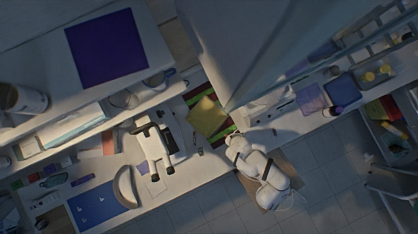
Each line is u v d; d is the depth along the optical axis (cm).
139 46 50.0
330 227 209.5
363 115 193.0
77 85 49.5
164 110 122.4
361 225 209.6
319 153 214.5
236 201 211.5
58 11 46.7
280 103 110.0
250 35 20.8
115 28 50.3
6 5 40.4
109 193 123.5
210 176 124.7
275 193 98.7
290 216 210.4
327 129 216.2
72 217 123.3
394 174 212.9
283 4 13.6
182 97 128.0
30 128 48.8
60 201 123.9
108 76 49.5
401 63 129.1
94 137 117.5
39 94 46.1
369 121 192.6
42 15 45.8
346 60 129.3
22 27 46.4
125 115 81.1
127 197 123.8
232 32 25.4
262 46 19.6
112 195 123.5
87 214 122.7
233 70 33.4
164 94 81.6
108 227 122.9
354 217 210.1
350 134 215.8
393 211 210.4
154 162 89.7
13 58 50.0
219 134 126.0
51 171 115.8
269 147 125.8
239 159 98.7
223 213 210.7
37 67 49.8
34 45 50.2
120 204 123.4
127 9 50.6
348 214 210.3
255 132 126.4
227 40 28.9
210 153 125.6
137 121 95.5
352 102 126.5
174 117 123.8
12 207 129.0
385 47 128.6
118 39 50.1
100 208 123.3
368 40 50.1
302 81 128.5
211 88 127.9
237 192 212.1
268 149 125.7
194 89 127.9
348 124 216.5
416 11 38.3
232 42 27.3
